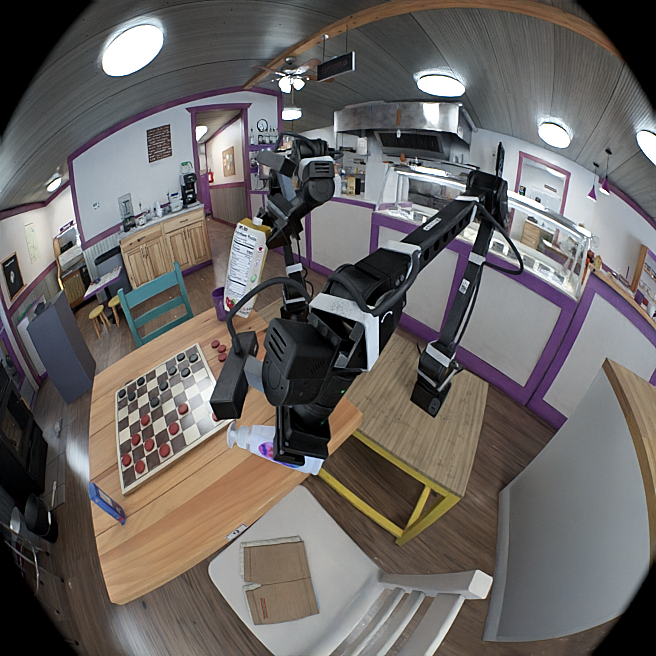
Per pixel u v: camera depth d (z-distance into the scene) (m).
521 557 0.509
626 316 0.551
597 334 0.788
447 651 0.397
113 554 0.199
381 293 0.224
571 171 1.954
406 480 1.089
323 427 0.311
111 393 0.512
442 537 0.837
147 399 0.509
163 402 0.511
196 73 1.556
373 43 1.538
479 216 0.431
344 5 0.919
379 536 0.880
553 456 0.592
